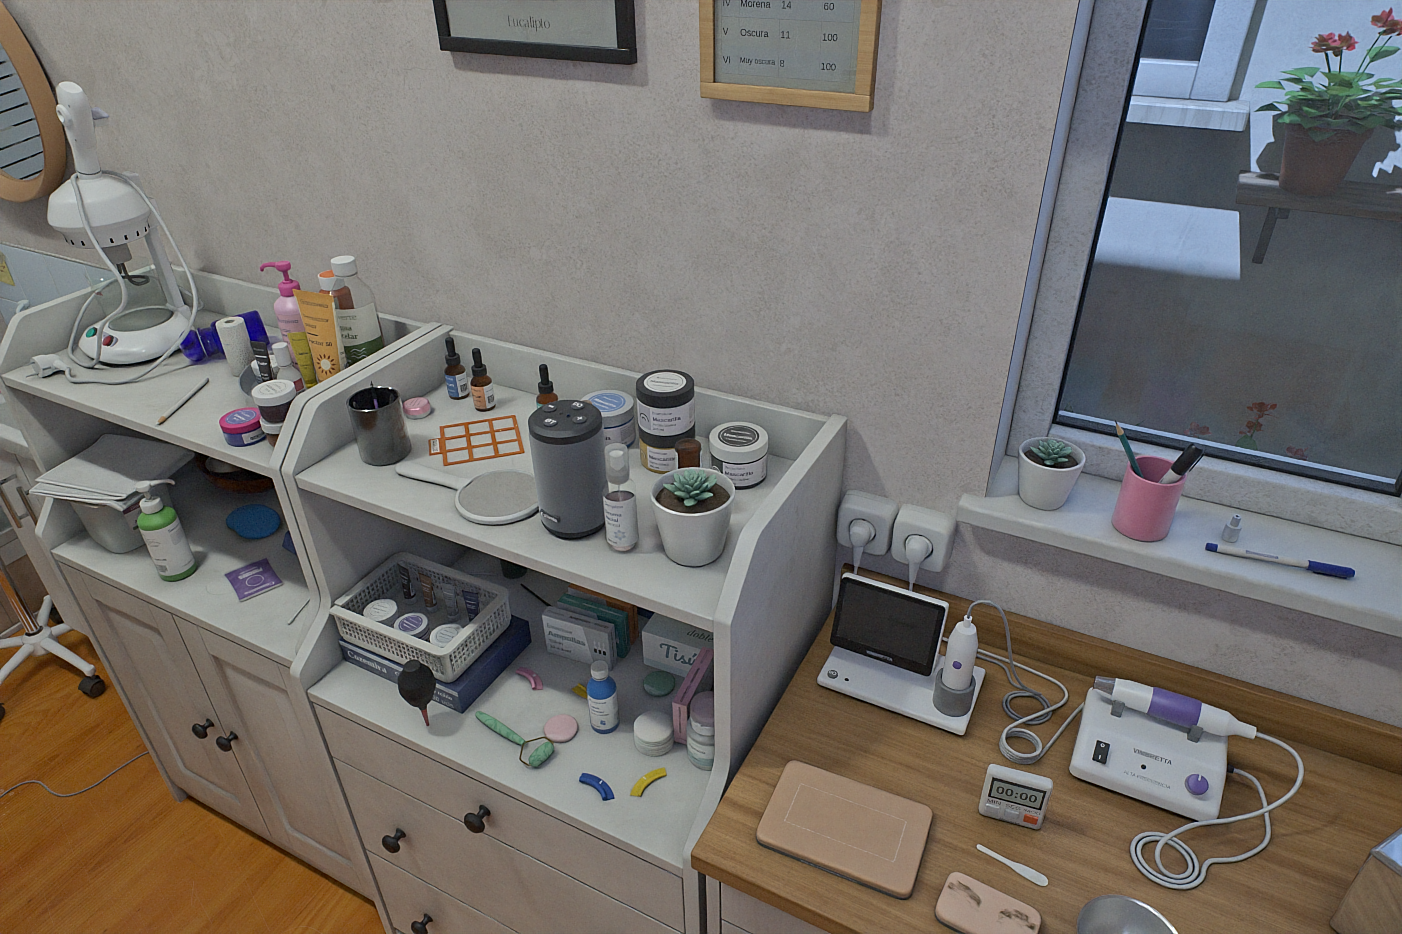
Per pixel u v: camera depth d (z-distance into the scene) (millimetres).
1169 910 957
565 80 1176
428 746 1291
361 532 1409
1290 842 1021
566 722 1313
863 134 1032
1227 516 1151
